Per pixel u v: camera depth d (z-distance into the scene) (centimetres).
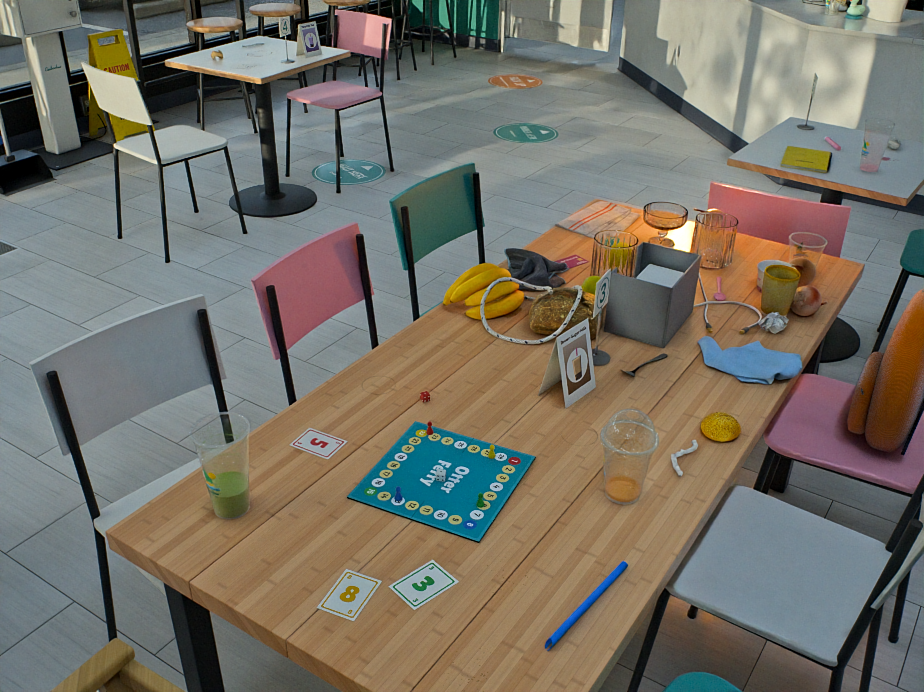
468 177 278.8
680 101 614.4
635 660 218.3
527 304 217.3
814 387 239.9
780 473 269.9
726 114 553.6
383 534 148.0
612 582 138.7
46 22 482.6
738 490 203.0
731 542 188.4
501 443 169.7
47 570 240.6
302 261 224.4
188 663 164.9
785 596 175.5
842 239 260.2
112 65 531.1
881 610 194.8
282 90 650.1
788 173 301.8
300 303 224.7
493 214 456.8
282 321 218.5
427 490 157.1
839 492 273.6
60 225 437.6
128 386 193.8
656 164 525.5
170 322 198.2
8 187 479.3
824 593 176.3
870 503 269.3
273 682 211.1
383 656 126.6
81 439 186.5
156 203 463.1
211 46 627.7
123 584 236.9
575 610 133.2
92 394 187.6
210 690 168.9
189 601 156.1
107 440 290.4
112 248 415.7
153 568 143.1
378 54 478.3
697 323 210.5
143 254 410.6
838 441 219.4
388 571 140.8
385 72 698.2
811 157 310.5
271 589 137.1
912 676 214.8
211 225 439.9
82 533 253.1
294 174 502.1
